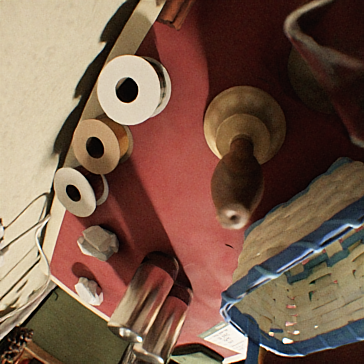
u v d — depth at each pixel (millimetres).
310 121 203
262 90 203
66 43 183
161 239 318
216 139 184
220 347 420
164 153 262
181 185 273
